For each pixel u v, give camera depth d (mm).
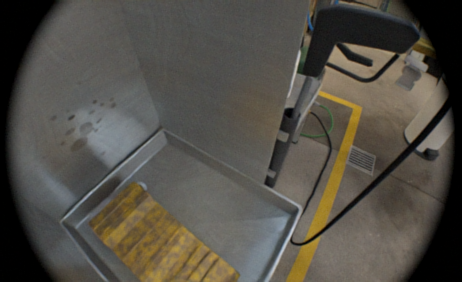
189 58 427
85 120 490
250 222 595
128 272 500
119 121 587
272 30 286
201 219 601
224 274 485
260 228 583
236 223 593
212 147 636
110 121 559
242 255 535
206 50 385
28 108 356
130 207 522
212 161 684
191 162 738
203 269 483
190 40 390
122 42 484
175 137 736
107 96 517
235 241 559
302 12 245
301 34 266
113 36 457
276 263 464
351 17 229
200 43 381
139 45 499
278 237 565
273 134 433
